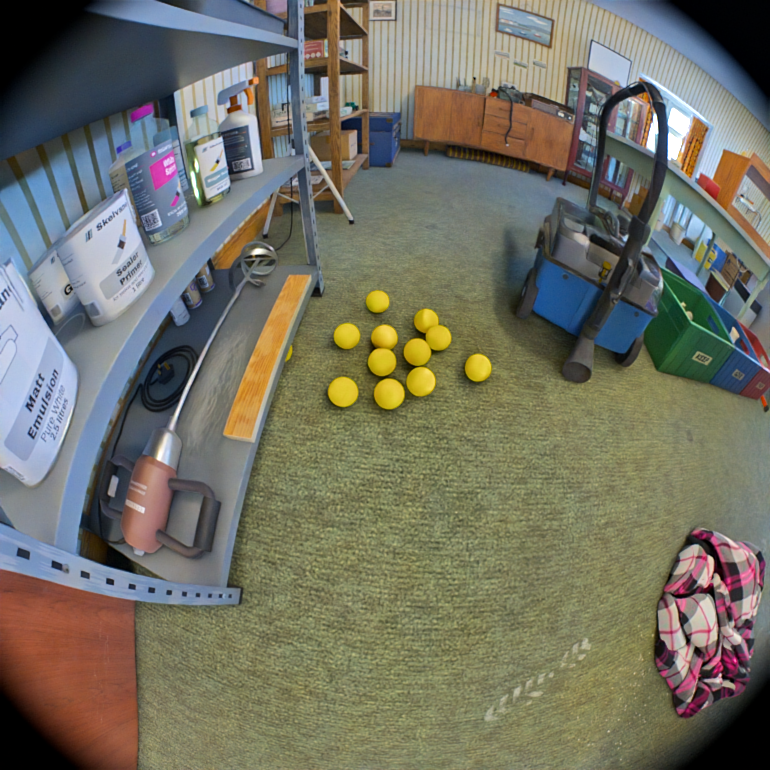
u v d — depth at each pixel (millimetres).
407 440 681
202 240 327
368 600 490
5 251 138
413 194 1491
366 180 1640
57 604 164
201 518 415
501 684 359
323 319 891
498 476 631
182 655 358
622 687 251
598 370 803
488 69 1417
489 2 653
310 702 343
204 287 818
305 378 772
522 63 1225
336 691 367
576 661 355
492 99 1493
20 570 56
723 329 638
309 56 639
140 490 400
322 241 1159
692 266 1681
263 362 650
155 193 270
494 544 548
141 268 256
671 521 510
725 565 265
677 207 1807
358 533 566
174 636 384
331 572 520
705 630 195
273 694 345
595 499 584
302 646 426
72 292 262
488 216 1363
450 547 549
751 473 501
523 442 676
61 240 142
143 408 597
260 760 200
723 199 392
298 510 589
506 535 557
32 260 217
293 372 782
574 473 625
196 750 172
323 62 645
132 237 226
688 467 593
